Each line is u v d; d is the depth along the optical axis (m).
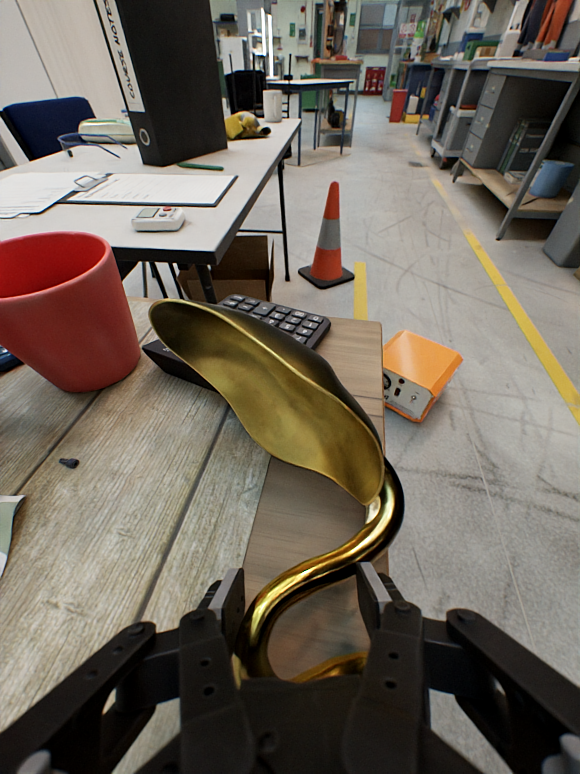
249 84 3.359
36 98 2.536
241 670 0.110
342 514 0.185
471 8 5.105
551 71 1.848
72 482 0.198
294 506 0.188
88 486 0.196
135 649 0.088
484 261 2.029
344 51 4.435
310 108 7.565
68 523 0.181
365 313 1.618
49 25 2.709
